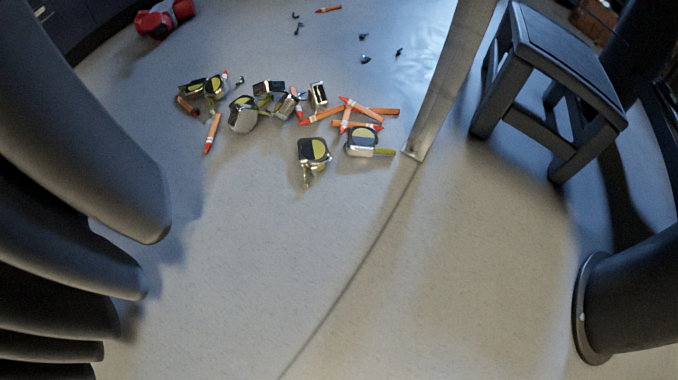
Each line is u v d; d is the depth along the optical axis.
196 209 0.388
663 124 0.177
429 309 0.305
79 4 0.546
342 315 0.308
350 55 0.589
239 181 0.414
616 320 0.165
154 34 0.674
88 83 0.627
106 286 0.164
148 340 0.278
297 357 0.280
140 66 0.628
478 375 0.246
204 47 0.643
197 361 0.270
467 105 0.502
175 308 0.307
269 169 0.424
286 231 0.370
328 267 0.342
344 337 0.293
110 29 0.787
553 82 0.471
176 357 0.270
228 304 0.315
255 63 0.581
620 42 0.297
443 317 0.298
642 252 0.162
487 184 0.401
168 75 0.584
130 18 0.844
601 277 0.239
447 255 0.343
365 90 0.520
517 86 0.319
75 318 0.140
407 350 0.279
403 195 0.395
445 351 0.272
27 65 0.076
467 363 0.259
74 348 0.139
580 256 0.313
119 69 0.639
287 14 0.726
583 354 0.207
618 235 0.318
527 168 0.417
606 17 0.763
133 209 0.200
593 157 0.287
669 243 0.104
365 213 0.382
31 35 0.078
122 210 0.187
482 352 0.264
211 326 0.298
